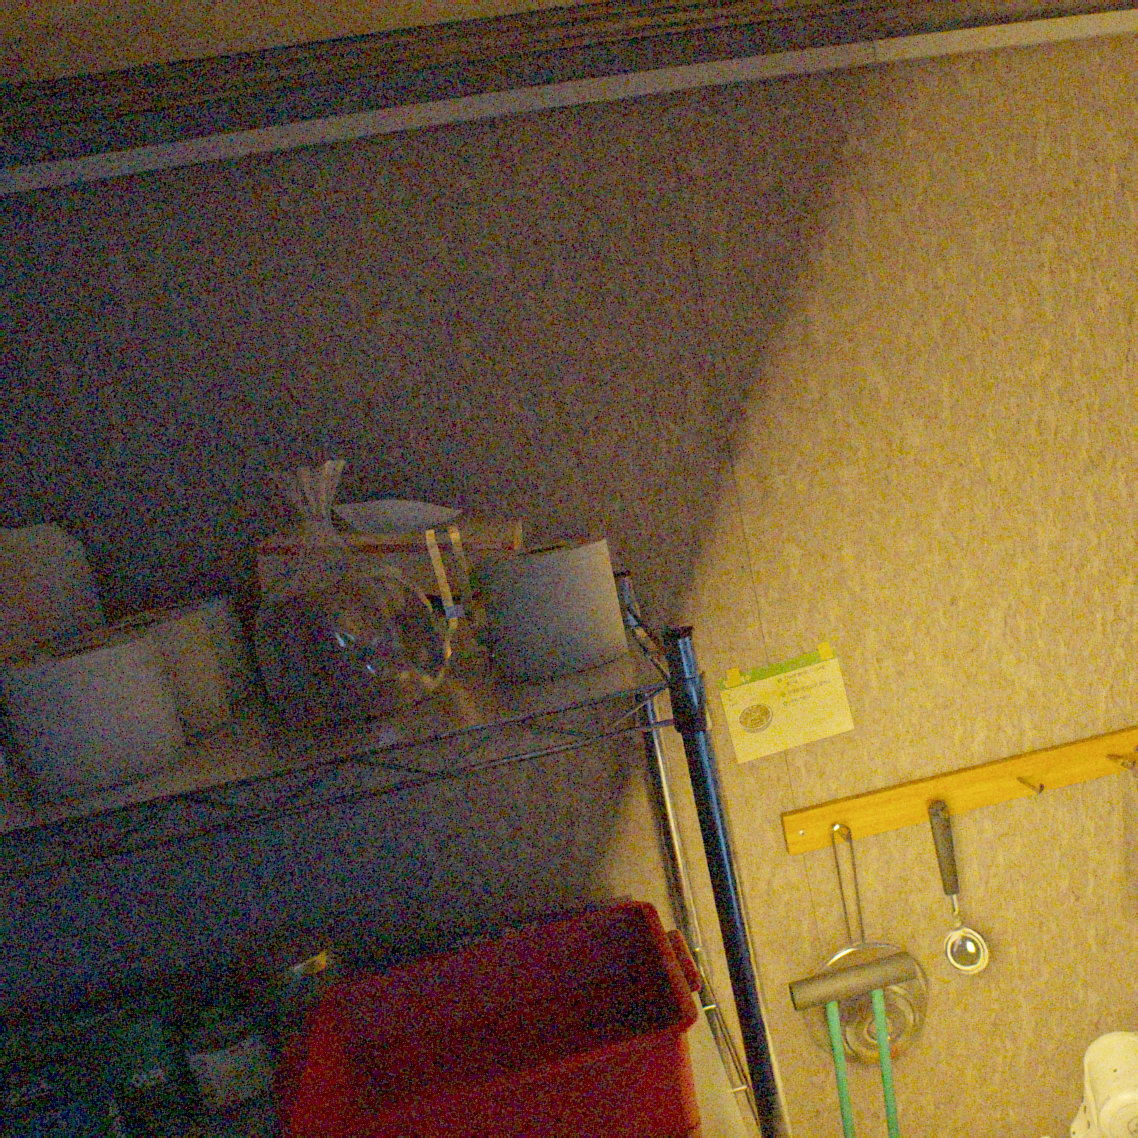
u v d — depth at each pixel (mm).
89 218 1089
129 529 1135
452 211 1151
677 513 1237
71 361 1104
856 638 1296
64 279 1092
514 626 870
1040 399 1298
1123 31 1246
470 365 1175
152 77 1055
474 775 1235
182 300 1115
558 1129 872
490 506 1199
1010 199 1259
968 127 1239
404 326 1158
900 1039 1303
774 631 1277
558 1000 1112
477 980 1093
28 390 1100
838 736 1309
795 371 1240
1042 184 1264
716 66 1169
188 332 1120
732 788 1293
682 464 1231
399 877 1235
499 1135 862
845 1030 1286
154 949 1196
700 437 1231
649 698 789
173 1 932
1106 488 1329
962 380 1278
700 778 795
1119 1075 1087
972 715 1337
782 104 1198
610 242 1185
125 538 1136
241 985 1124
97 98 1057
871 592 1292
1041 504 1316
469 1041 1096
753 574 1263
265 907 1212
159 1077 1074
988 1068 1407
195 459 1138
